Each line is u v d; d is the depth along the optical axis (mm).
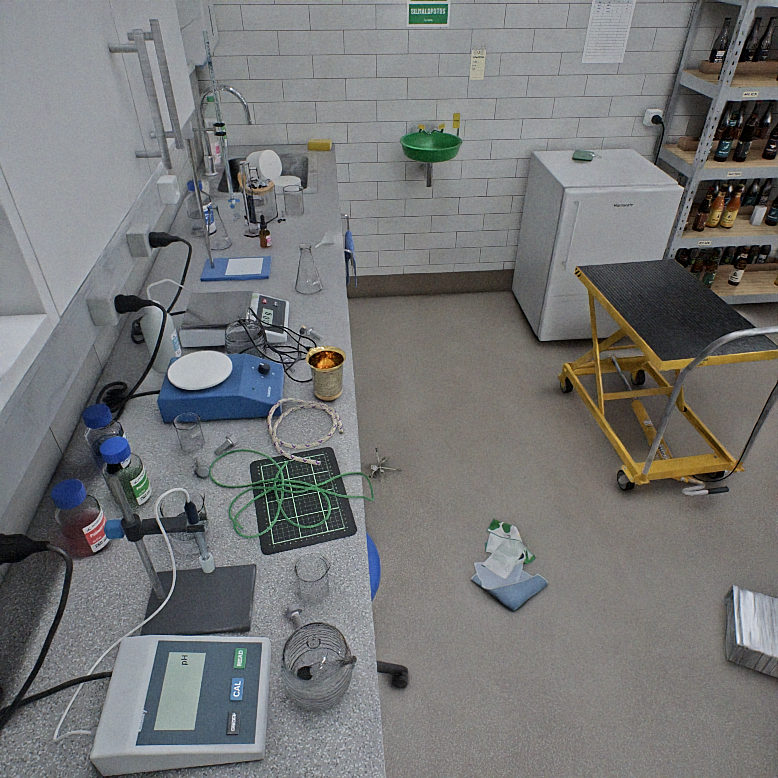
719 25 2872
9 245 499
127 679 816
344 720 840
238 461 1239
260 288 1819
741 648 1792
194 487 1182
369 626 952
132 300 1316
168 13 1027
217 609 961
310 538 1083
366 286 3549
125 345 1573
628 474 2311
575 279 2943
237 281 1853
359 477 1206
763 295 3379
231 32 2690
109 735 760
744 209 3329
